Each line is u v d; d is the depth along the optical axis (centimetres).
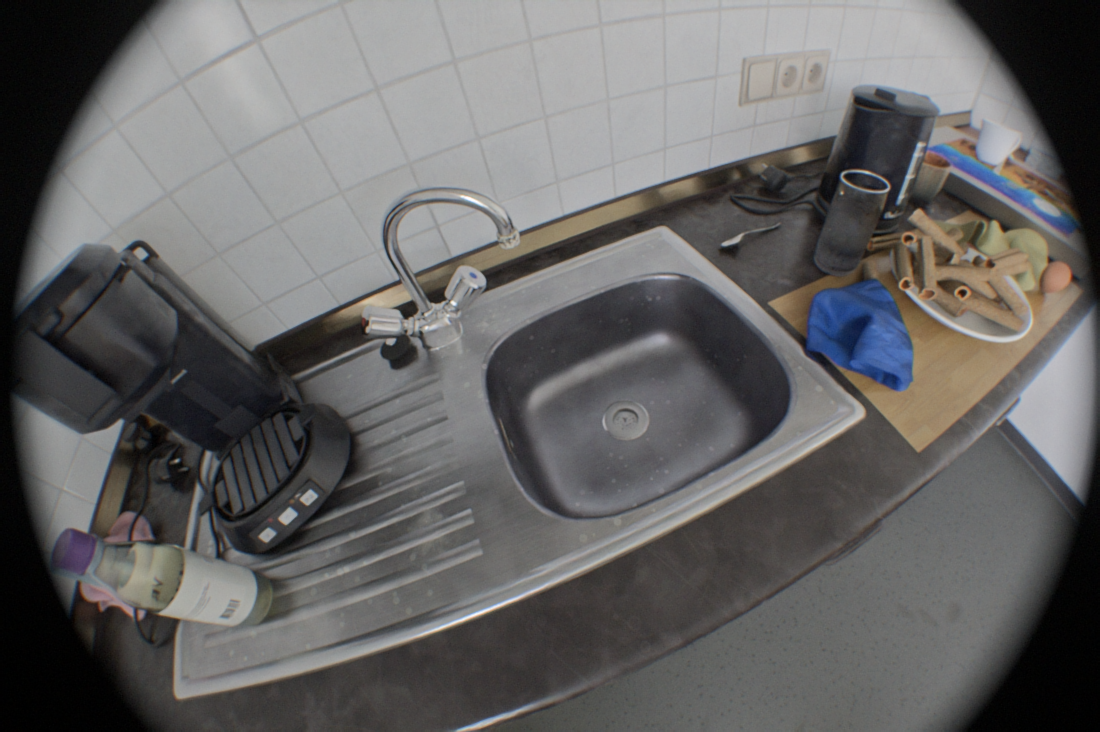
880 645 76.8
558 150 52.4
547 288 56.8
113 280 21.5
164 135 30.8
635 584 30.4
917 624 76.8
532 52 41.3
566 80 45.3
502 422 48.3
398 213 37.1
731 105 55.6
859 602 85.0
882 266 47.5
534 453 55.0
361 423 47.0
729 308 48.7
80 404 19.1
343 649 29.8
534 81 44.1
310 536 38.2
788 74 54.7
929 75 61.6
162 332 25.4
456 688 27.2
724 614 27.7
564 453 55.8
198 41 26.4
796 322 44.2
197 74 28.6
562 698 26.2
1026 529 79.8
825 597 88.3
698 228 59.5
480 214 55.5
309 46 32.0
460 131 45.6
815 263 50.1
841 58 53.7
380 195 47.7
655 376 61.4
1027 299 38.7
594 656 27.4
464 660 28.6
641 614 28.8
